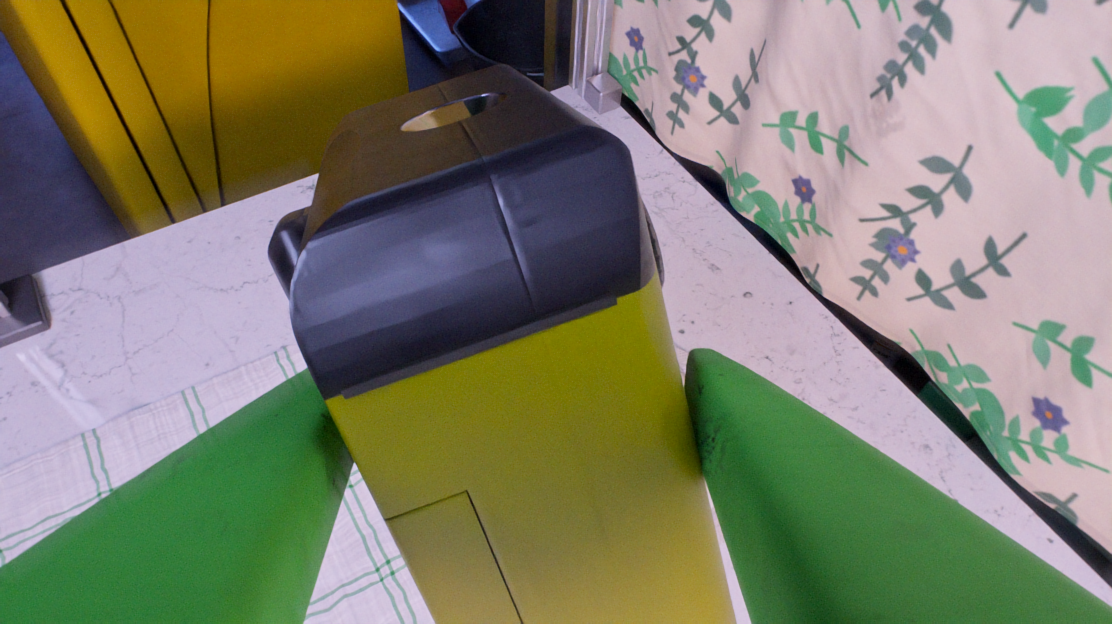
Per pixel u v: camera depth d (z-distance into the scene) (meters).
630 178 0.102
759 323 0.636
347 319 0.100
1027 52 0.433
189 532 0.087
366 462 0.107
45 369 0.593
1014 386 0.533
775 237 0.692
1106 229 0.436
